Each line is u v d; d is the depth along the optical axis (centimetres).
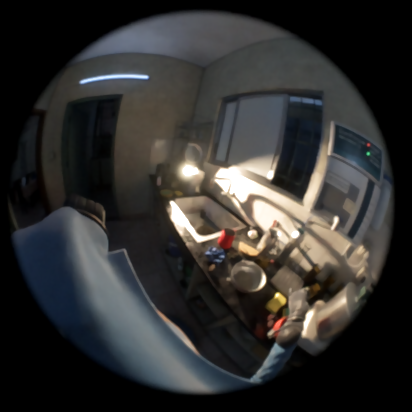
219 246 69.8
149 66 83.0
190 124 129.3
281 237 72.8
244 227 93.3
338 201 27.7
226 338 55.3
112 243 136.7
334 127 21.3
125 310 5.4
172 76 110.7
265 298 38.6
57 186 91.7
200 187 133.8
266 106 70.8
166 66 94.3
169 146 174.3
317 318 12.7
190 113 161.6
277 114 65.3
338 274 28.3
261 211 88.0
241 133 101.5
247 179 97.3
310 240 53.0
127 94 98.5
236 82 82.1
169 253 140.3
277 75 44.0
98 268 7.5
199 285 78.6
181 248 83.0
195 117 160.7
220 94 106.7
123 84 84.7
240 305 36.3
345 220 24.1
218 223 120.9
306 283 42.3
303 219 58.4
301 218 59.7
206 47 59.6
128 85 89.9
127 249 137.4
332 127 22.4
